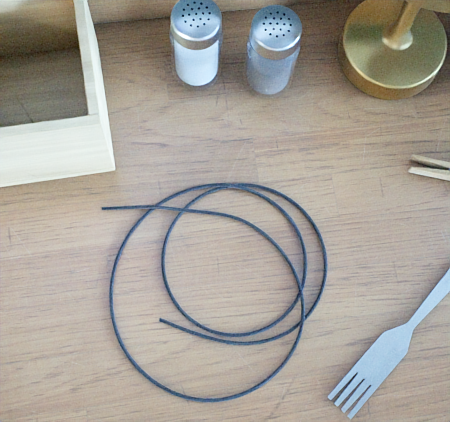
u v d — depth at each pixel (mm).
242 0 636
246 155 612
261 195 599
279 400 556
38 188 596
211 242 589
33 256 580
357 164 614
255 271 584
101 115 532
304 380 561
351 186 608
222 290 578
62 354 559
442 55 619
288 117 624
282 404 555
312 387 560
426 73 614
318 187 607
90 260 581
